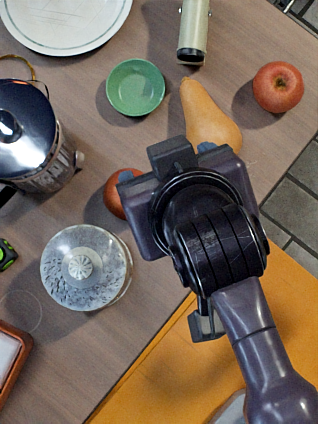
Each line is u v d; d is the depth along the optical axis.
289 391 0.422
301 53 0.924
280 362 0.432
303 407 0.417
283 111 0.891
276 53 0.925
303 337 1.071
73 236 0.819
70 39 0.925
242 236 0.435
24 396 0.900
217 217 0.445
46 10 0.938
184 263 0.439
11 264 0.915
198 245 0.435
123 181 0.570
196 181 0.512
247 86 0.923
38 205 0.920
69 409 0.897
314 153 1.665
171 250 0.450
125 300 0.906
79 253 0.810
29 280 0.913
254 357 0.432
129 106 0.922
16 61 0.938
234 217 0.441
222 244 0.435
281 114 0.918
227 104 0.922
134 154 0.921
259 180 0.912
